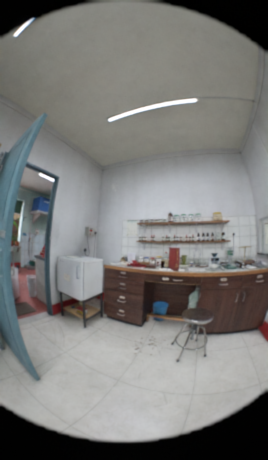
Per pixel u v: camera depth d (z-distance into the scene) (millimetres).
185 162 2021
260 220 1290
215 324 990
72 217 2031
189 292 1677
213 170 1788
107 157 2469
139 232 2208
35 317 1278
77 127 1625
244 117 943
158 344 1044
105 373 624
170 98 1077
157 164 2246
